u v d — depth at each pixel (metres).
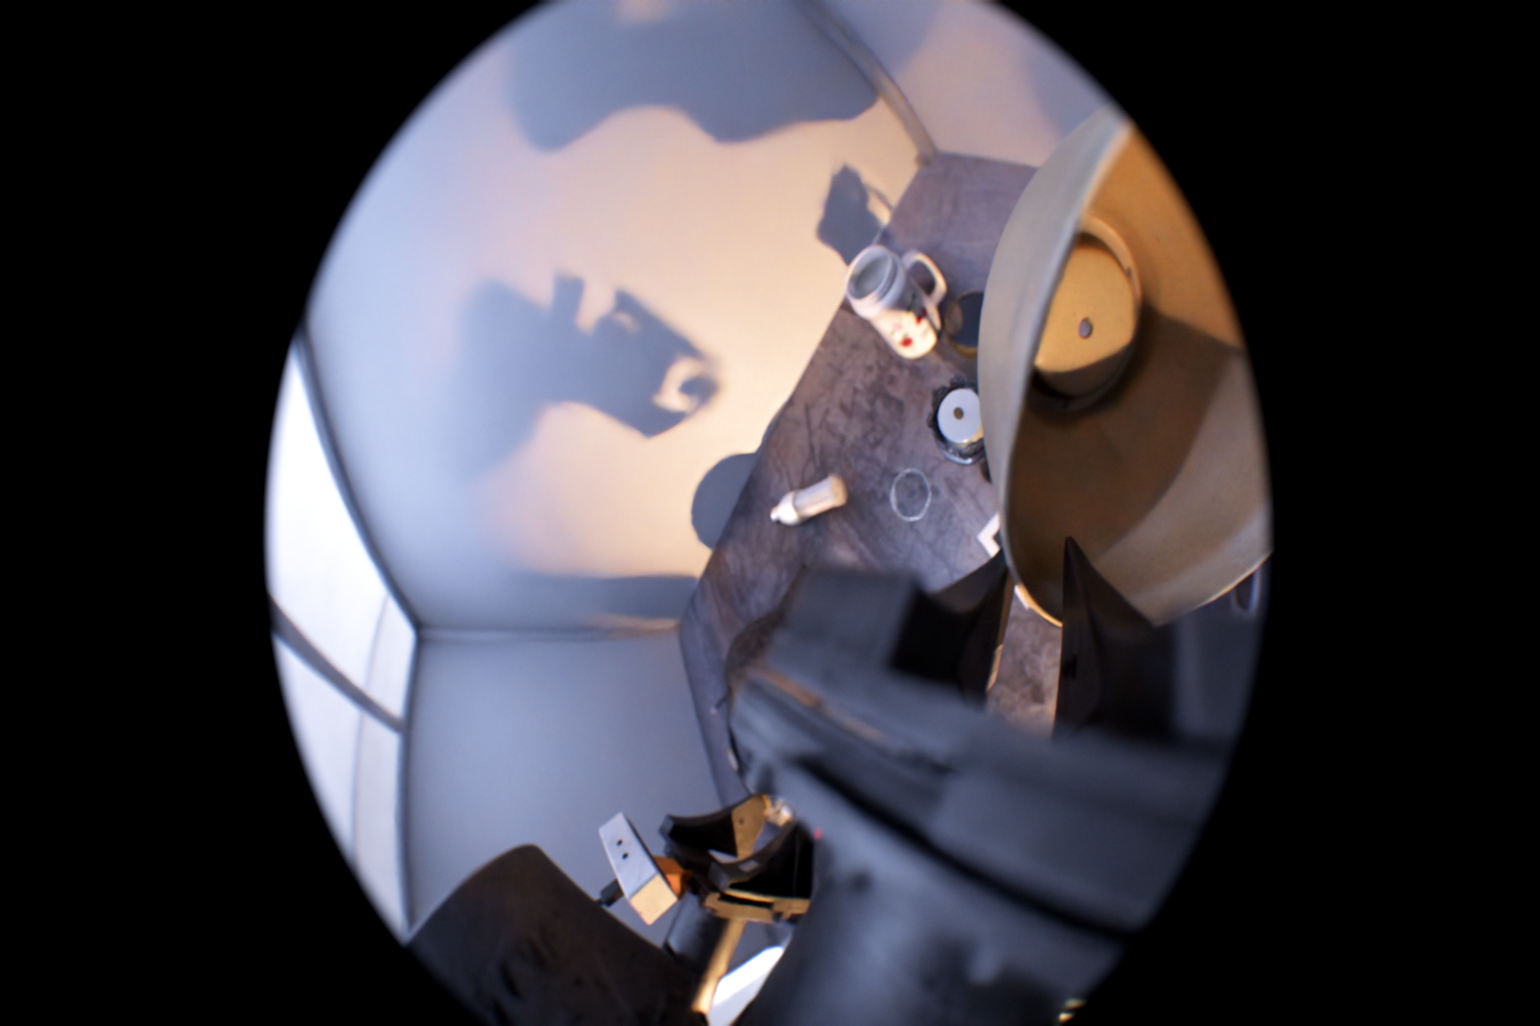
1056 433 0.111
